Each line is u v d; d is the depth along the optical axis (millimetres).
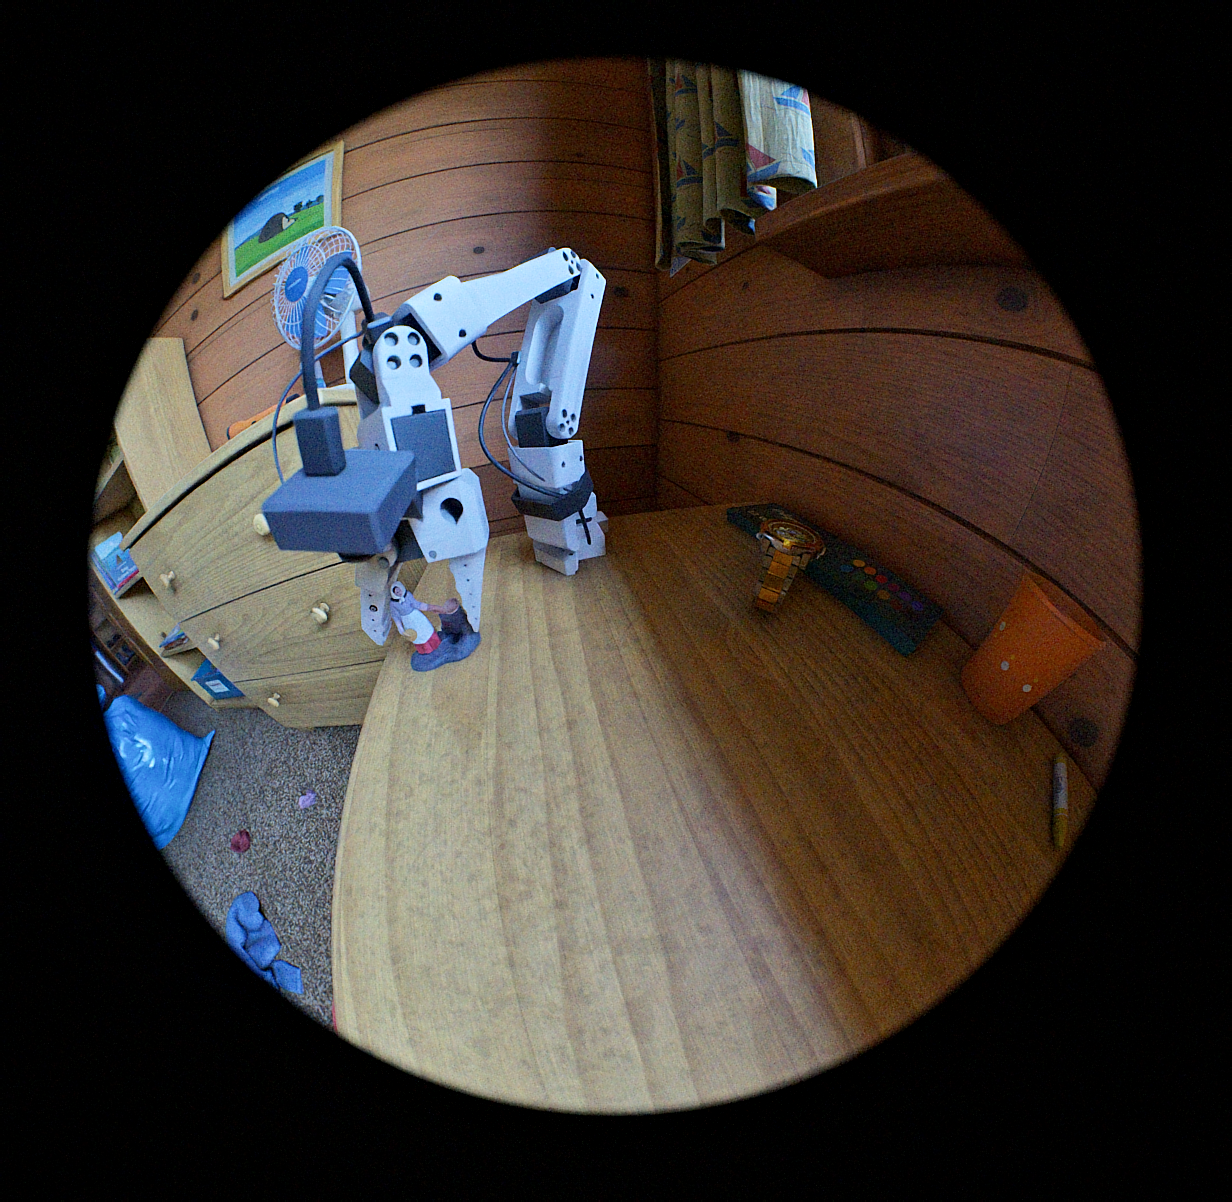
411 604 145
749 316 304
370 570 107
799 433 315
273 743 452
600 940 52
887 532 228
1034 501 68
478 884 66
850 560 219
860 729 109
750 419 399
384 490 53
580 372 156
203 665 403
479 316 85
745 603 202
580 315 133
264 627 299
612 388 653
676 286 428
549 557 243
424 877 63
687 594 213
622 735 126
